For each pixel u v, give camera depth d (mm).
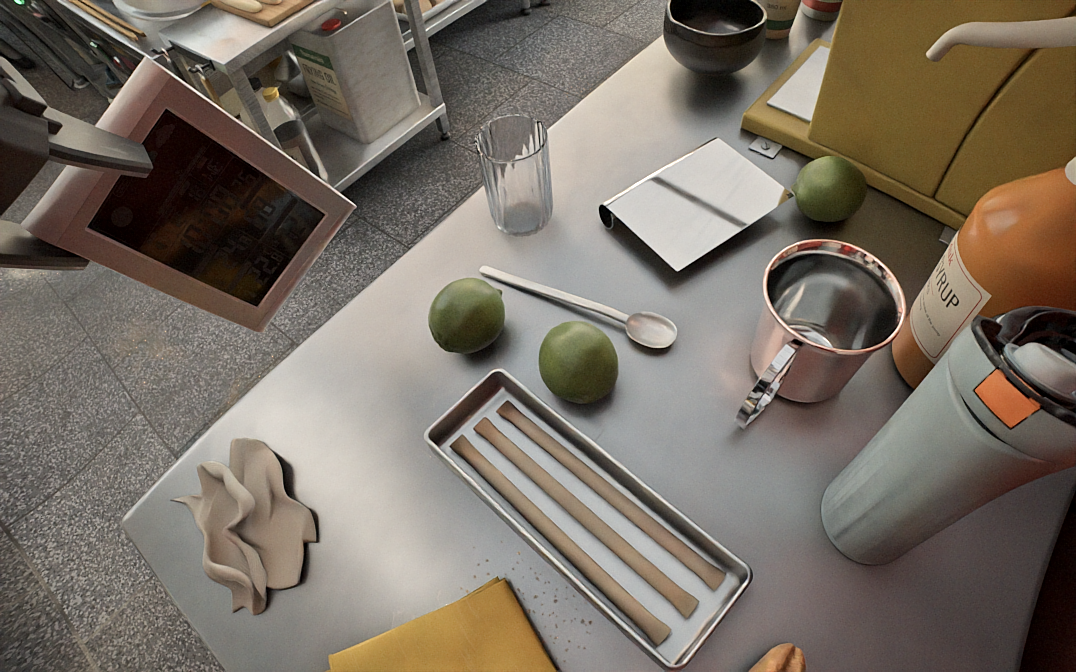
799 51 726
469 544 434
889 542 352
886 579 391
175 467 488
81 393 1479
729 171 576
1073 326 232
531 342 523
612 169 631
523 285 547
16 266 286
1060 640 383
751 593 398
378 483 465
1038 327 236
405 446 480
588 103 694
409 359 525
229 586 427
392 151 1708
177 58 1409
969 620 369
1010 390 181
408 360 524
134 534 457
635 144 649
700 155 589
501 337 529
